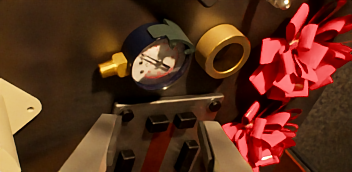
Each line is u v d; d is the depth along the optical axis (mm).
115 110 338
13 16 253
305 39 352
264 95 442
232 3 330
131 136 370
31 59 278
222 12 332
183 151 416
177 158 430
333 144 2786
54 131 332
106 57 306
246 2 337
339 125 2632
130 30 300
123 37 301
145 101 351
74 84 309
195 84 376
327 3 386
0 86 275
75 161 111
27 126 315
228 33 328
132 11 290
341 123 2625
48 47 278
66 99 315
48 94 304
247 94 426
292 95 402
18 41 265
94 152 117
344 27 389
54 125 328
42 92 300
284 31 385
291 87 383
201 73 369
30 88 293
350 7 407
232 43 358
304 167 2827
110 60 299
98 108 338
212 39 329
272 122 429
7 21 254
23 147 328
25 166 343
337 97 2375
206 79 378
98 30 287
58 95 309
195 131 412
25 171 347
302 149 2628
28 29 263
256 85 389
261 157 434
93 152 117
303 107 498
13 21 255
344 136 2777
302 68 375
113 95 336
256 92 431
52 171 363
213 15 329
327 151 2819
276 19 368
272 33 379
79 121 337
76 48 289
